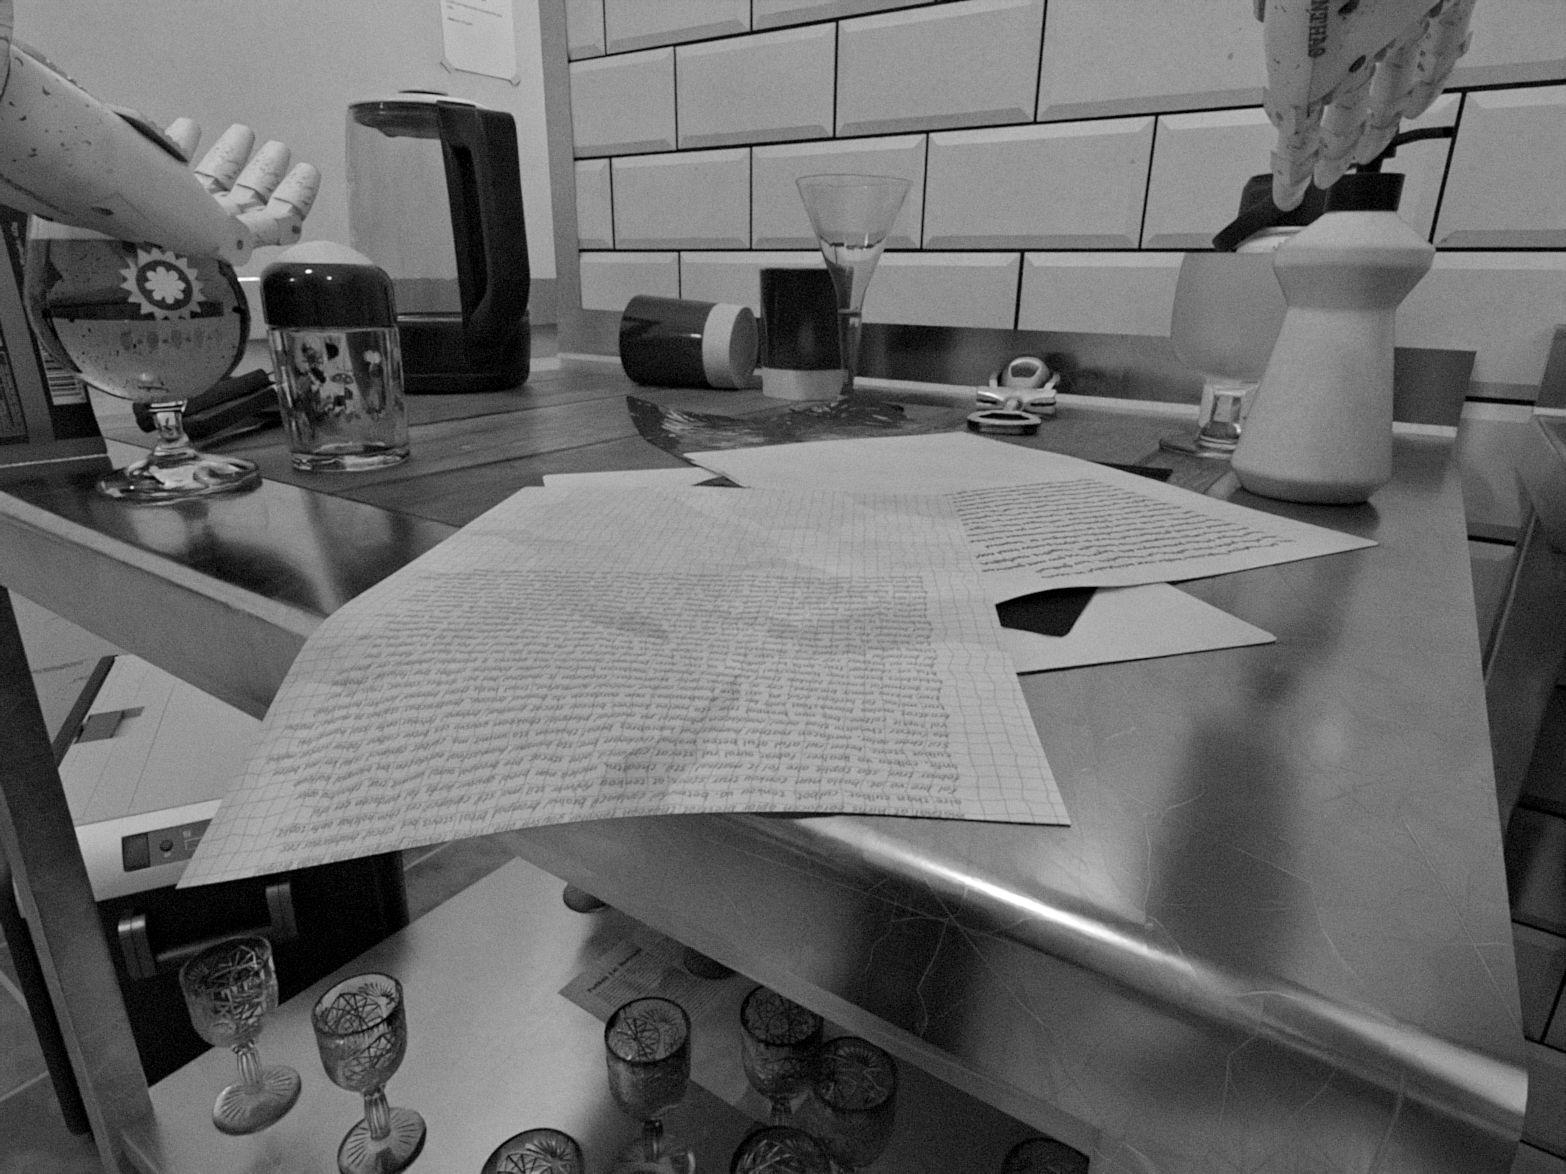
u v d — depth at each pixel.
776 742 0.218
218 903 1.044
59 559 0.403
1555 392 0.624
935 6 0.809
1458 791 0.203
